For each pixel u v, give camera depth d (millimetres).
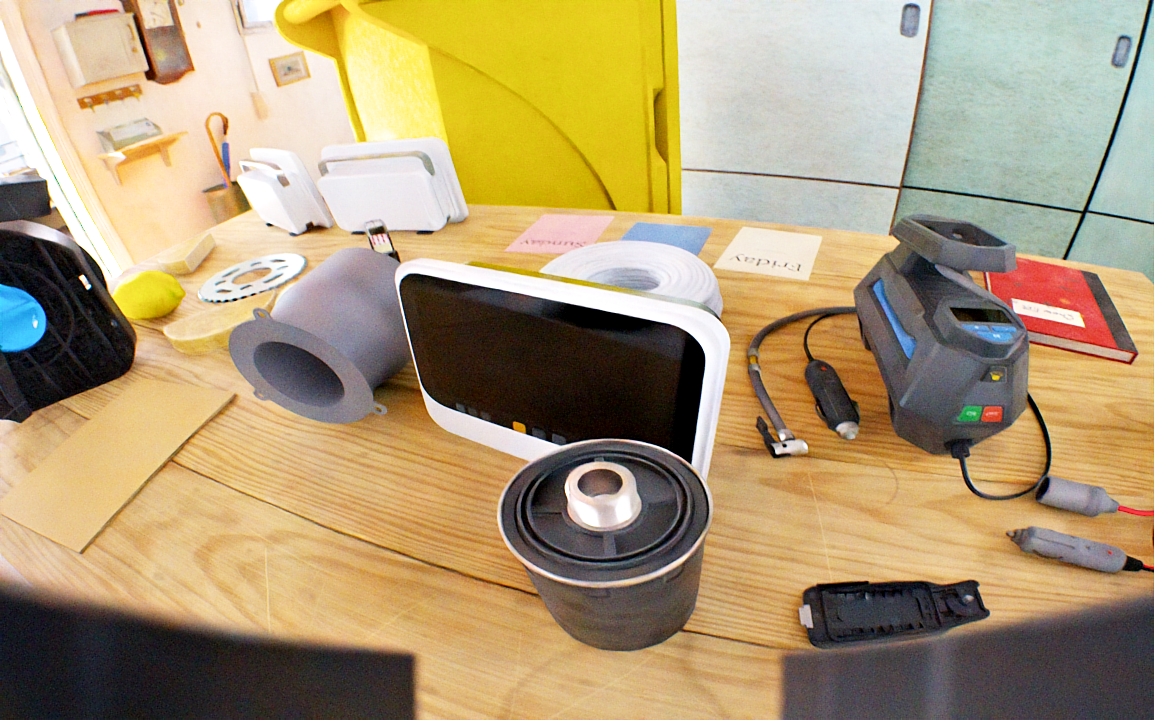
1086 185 1697
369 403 377
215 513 319
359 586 278
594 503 183
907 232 370
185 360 488
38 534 282
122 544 286
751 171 2065
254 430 396
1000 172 1786
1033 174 1746
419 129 1098
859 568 285
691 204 2241
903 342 350
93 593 248
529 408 329
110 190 1946
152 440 377
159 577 268
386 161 708
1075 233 1833
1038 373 434
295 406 396
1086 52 1384
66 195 1819
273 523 315
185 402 422
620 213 792
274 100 2678
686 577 199
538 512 198
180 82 2094
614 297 267
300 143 2968
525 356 306
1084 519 296
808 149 1937
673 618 223
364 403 378
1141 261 1828
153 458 358
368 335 377
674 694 226
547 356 298
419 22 783
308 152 3050
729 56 1768
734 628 258
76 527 290
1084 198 1732
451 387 354
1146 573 252
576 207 1252
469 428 379
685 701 222
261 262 693
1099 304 508
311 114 2971
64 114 1619
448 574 289
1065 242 1875
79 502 311
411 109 1077
